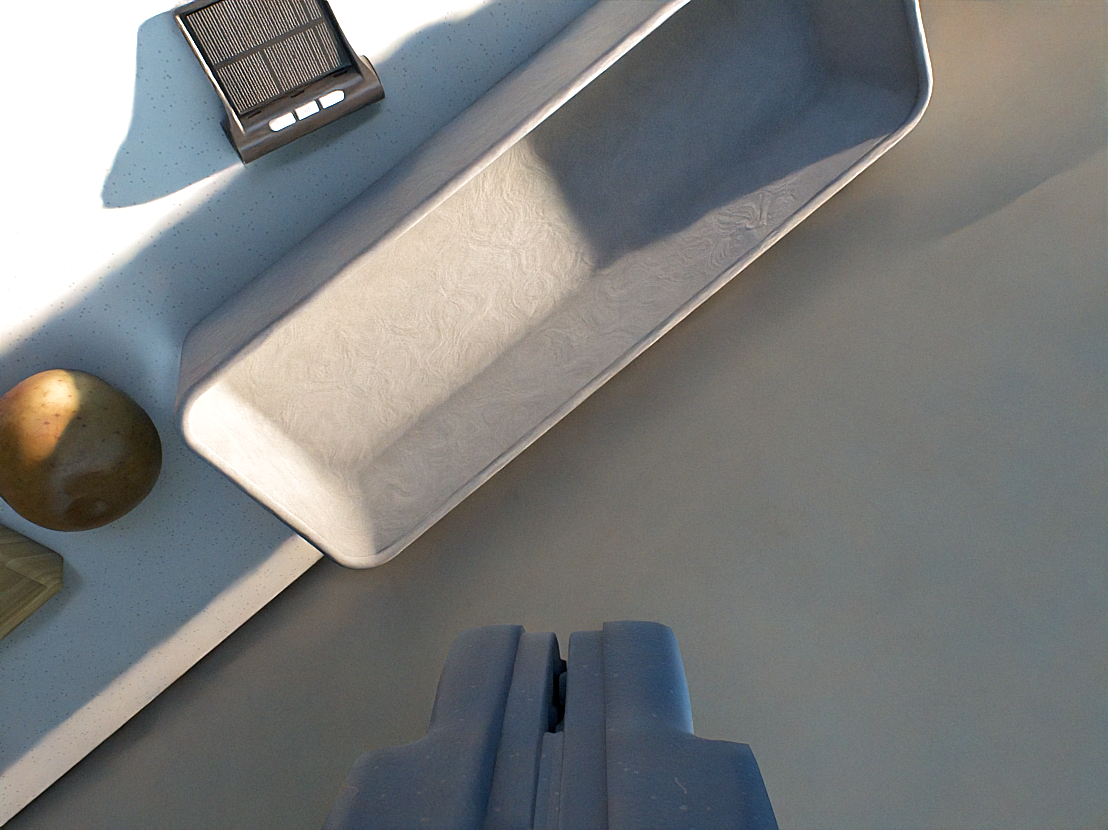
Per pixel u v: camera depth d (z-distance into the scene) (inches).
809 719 15.43
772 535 18.16
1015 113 22.44
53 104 16.63
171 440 20.84
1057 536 15.28
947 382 18.37
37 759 23.61
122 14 16.43
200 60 16.91
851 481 18.03
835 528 17.53
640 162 22.57
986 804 13.35
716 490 19.64
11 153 16.73
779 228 21.33
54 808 24.50
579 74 17.14
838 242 22.76
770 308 22.49
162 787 22.81
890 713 14.82
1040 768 13.31
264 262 19.75
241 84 17.29
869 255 21.88
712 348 22.64
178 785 22.55
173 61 17.11
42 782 24.04
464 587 21.76
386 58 18.79
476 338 22.95
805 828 14.37
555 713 2.81
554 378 21.87
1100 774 12.95
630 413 22.67
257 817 20.51
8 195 17.02
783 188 22.20
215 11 16.78
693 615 17.92
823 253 22.78
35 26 16.00
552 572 20.59
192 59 17.23
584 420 23.42
